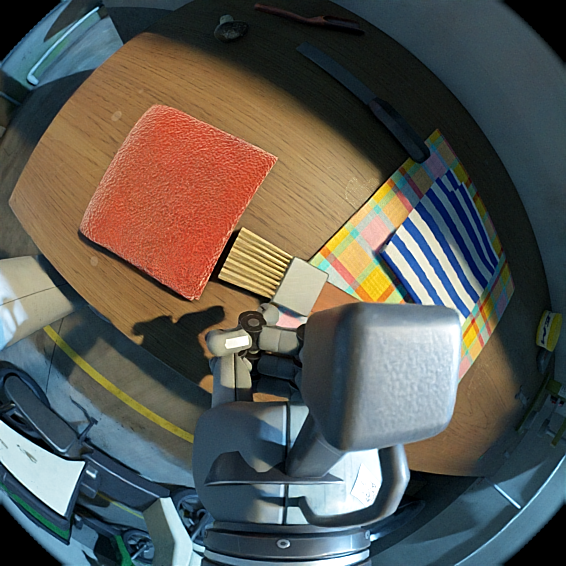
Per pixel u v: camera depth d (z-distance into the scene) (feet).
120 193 0.570
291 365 0.424
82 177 0.576
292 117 0.672
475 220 0.829
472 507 2.263
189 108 0.611
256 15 0.560
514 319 1.024
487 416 1.144
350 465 0.201
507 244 0.923
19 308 0.821
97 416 3.202
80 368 3.050
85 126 0.539
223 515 0.172
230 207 0.643
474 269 0.850
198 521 2.846
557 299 1.091
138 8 0.798
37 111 2.012
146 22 1.083
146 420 3.377
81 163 0.565
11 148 1.978
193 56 0.569
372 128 0.719
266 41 0.600
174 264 0.638
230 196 0.638
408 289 0.774
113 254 0.641
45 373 2.892
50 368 2.913
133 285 0.666
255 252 0.667
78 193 0.582
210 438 0.248
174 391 3.393
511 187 0.892
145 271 0.626
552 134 0.389
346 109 0.694
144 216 0.607
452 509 2.667
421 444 1.006
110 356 3.138
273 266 0.686
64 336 2.931
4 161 1.975
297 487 0.179
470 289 0.853
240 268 0.664
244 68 0.613
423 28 0.489
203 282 0.671
